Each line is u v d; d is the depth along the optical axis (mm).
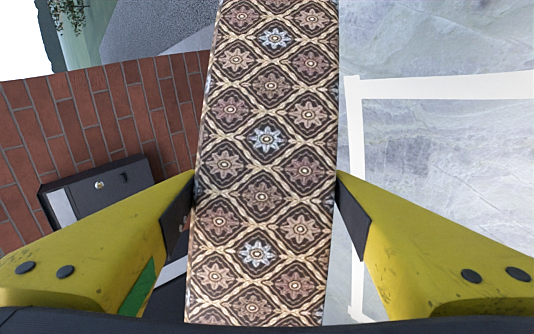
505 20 242
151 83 916
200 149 125
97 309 51
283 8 130
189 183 123
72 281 53
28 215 724
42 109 707
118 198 801
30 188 718
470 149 308
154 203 97
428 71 322
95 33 7610
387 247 72
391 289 67
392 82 369
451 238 68
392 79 367
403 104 366
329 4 128
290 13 129
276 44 128
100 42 7172
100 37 6944
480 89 279
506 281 51
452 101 309
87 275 55
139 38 3756
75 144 787
